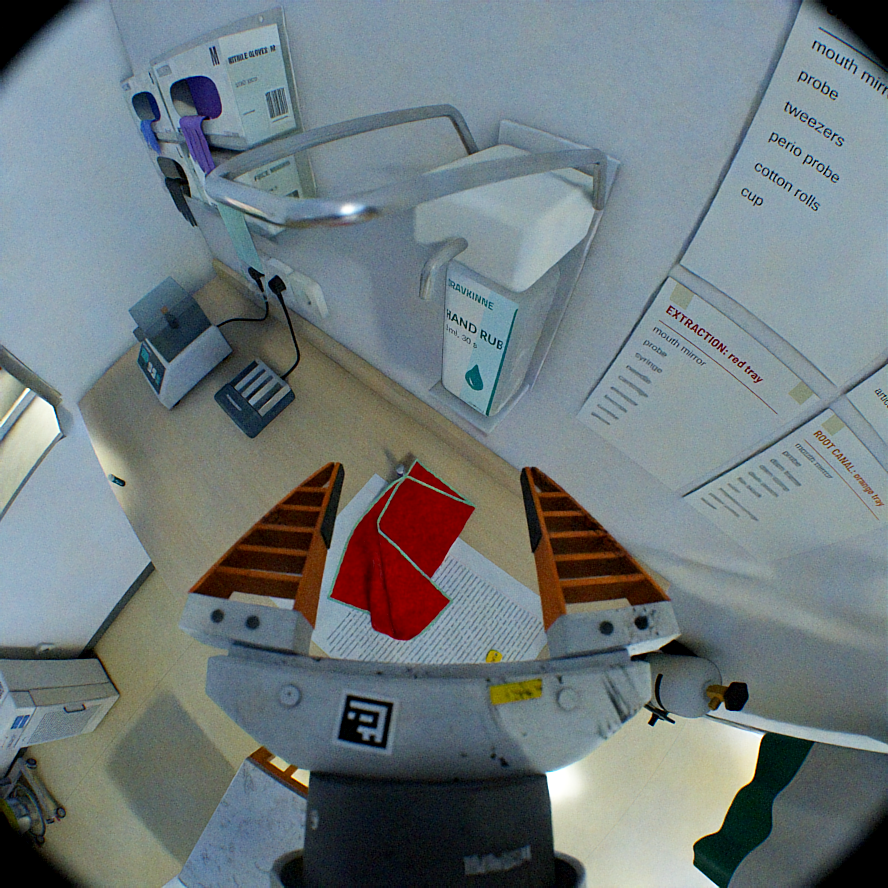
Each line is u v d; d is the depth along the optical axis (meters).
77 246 0.495
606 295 0.256
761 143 0.102
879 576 0.188
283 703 0.068
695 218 0.164
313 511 0.124
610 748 1.085
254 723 0.064
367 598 0.547
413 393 0.650
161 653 1.163
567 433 0.431
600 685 0.075
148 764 0.903
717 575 0.406
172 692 1.092
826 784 0.275
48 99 0.225
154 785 0.858
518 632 0.533
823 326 0.142
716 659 0.604
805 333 0.155
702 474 0.311
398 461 0.656
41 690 0.644
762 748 0.592
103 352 0.712
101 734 0.912
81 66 0.230
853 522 0.193
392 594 0.539
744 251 0.154
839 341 0.138
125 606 1.229
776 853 0.241
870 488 0.165
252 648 0.086
